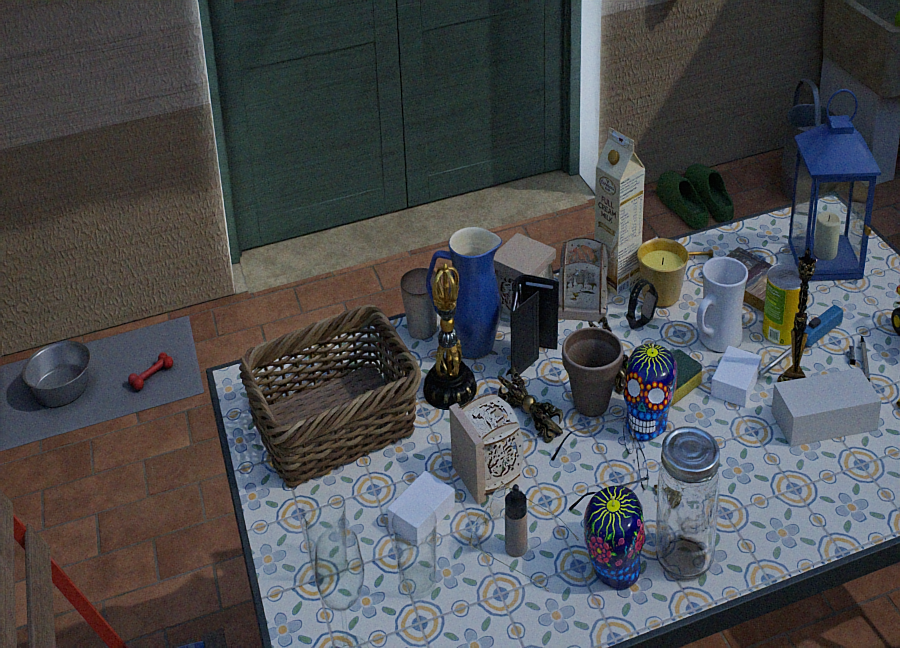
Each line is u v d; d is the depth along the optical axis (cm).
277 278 398.3
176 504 318.2
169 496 320.7
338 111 403.8
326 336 218.0
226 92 387.0
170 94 359.5
